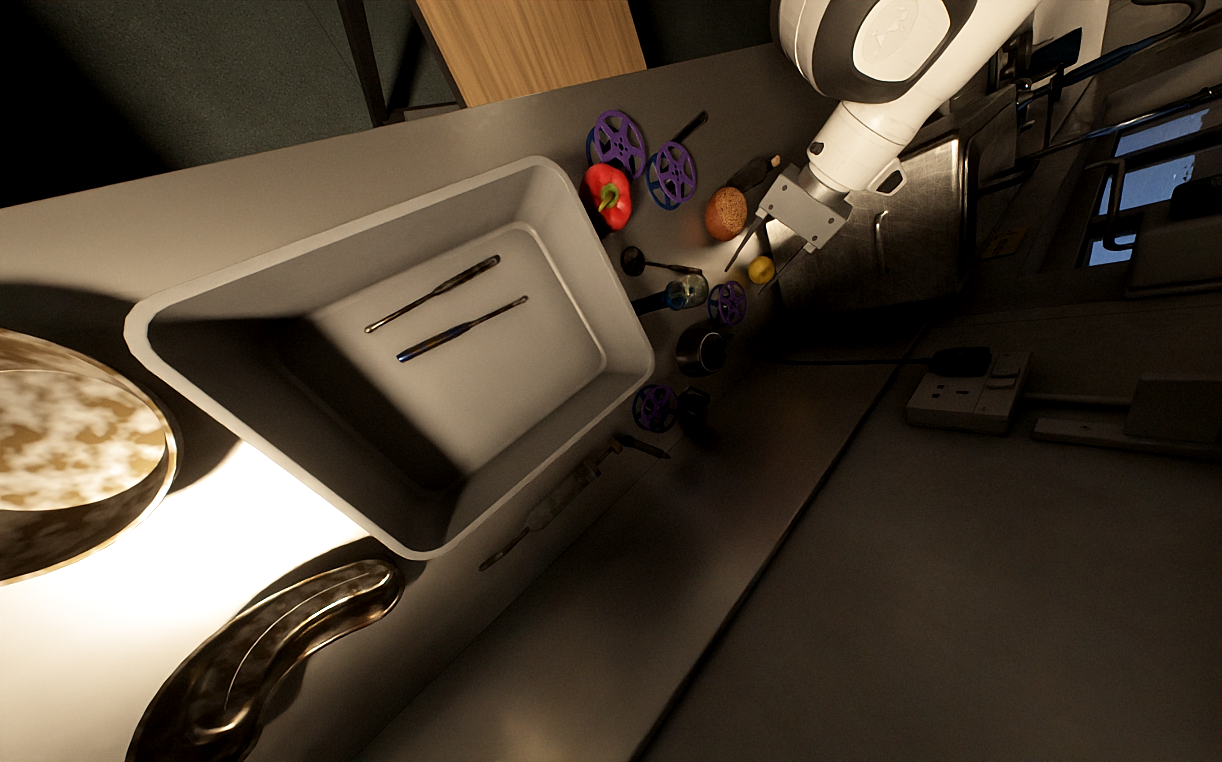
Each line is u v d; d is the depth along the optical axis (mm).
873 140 298
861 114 292
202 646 265
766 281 653
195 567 285
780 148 683
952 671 223
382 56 947
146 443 260
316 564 332
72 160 690
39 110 662
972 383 383
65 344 235
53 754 254
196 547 284
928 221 477
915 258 513
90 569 253
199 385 208
